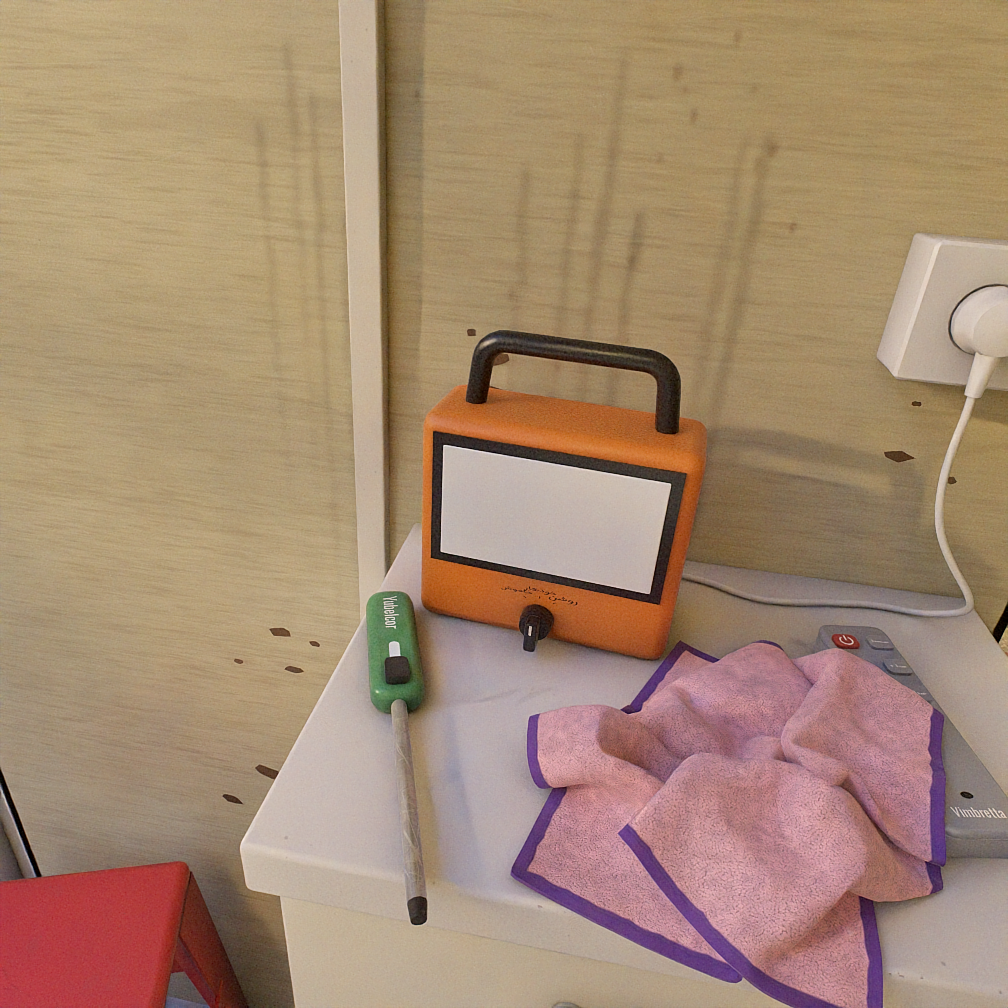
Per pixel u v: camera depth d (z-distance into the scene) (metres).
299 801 0.369
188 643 0.736
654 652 0.471
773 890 0.317
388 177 0.497
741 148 0.454
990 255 0.420
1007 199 0.444
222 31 0.471
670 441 0.422
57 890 0.791
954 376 0.454
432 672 0.458
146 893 0.795
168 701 0.781
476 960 0.391
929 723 0.409
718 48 0.432
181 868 0.824
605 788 0.369
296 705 0.752
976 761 0.395
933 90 0.425
